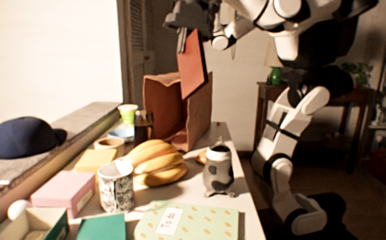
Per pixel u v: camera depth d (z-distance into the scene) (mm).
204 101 1081
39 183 710
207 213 567
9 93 1450
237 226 527
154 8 2327
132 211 586
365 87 2238
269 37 2387
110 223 508
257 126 2564
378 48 2303
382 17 2262
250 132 2654
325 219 1287
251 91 2532
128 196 587
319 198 1359
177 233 503
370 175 2405
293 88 1122
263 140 1190
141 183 681
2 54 1389
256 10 718
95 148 858
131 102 1607
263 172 1132
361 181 2290
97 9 1319
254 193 2064
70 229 524
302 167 2540
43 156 718
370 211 1862
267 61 2242
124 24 1462
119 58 1388
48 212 506
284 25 797
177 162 726
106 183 560
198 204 618
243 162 2624
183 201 628
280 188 1130
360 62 2442
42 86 1436
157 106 1009
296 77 1083
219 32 1269
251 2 708
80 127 979
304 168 2520
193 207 587
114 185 529
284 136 1120
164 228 517
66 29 1349
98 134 1120
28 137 701
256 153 1198
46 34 1357
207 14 653
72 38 1361
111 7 1316
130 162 691
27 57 1392
